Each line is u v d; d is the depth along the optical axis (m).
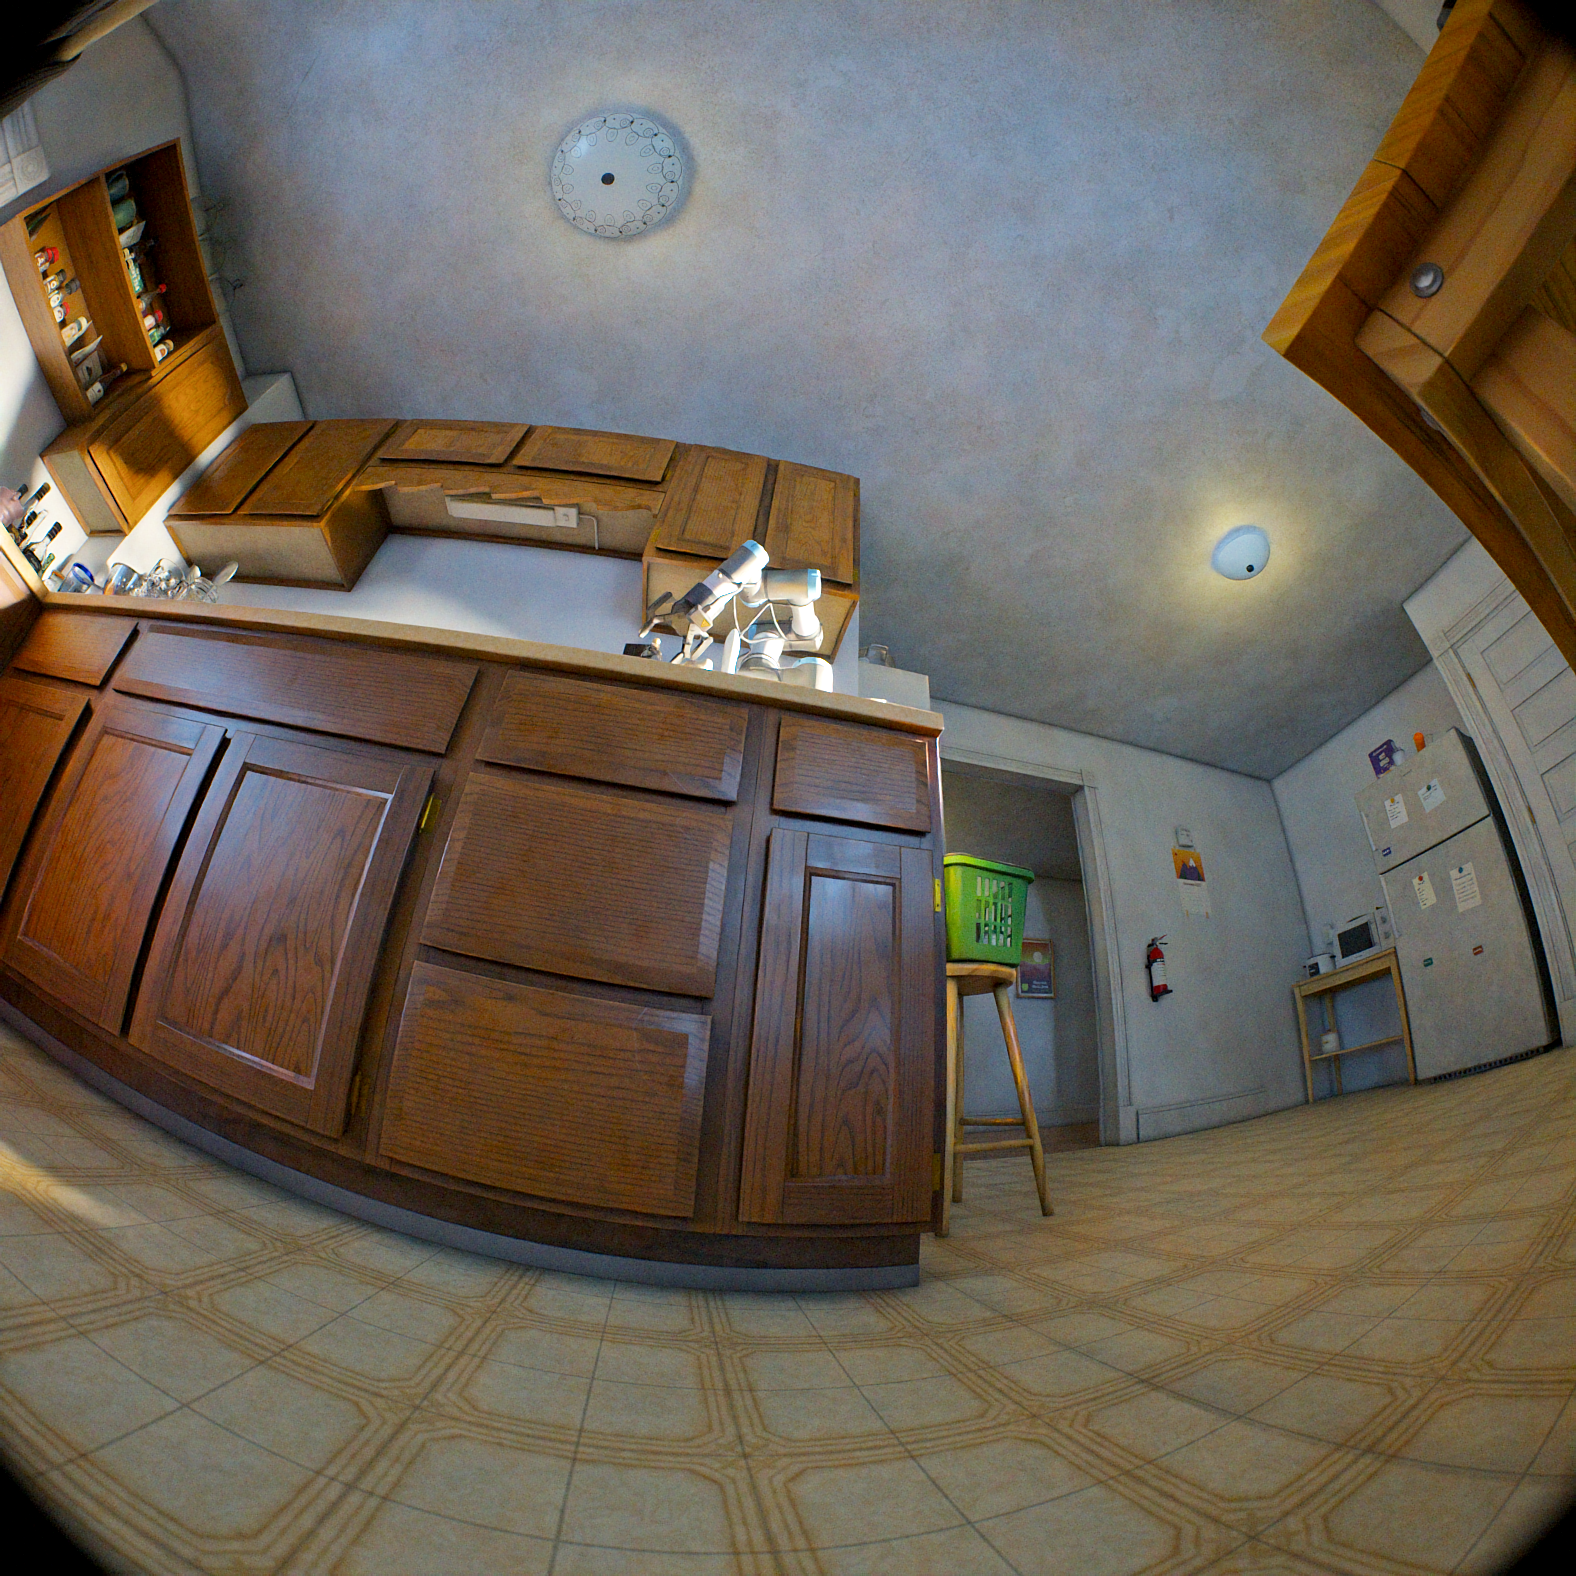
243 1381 0.146
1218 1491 0.137
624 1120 0.634
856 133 1.121
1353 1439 0.124
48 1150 0.218
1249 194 1.000
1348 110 0.532
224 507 1.286
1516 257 0.106
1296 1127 1.758
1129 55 0.719
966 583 2.695
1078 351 1.662
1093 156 1.063
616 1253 0.618
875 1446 0.267
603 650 1.724
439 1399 0.233
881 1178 0.663
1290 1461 0.135
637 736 0.887
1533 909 1.503
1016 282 1.488
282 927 0.623
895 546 2.546
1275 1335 0.307
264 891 0.635
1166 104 0.833
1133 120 0.924
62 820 0.537
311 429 1.558
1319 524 2.022
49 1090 0.325
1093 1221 0.962
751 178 1.260
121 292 0.663
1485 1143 0.574
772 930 0.793
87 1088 0.420
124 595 0.813
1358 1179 0.734
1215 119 0.809
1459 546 1.825
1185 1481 0.159
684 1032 0.703
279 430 1.508
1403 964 2.058
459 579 1.737
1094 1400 0.294
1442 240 0.156
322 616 0.849
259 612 0.820
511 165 1.140
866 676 2.174
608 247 1.441
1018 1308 0.543
